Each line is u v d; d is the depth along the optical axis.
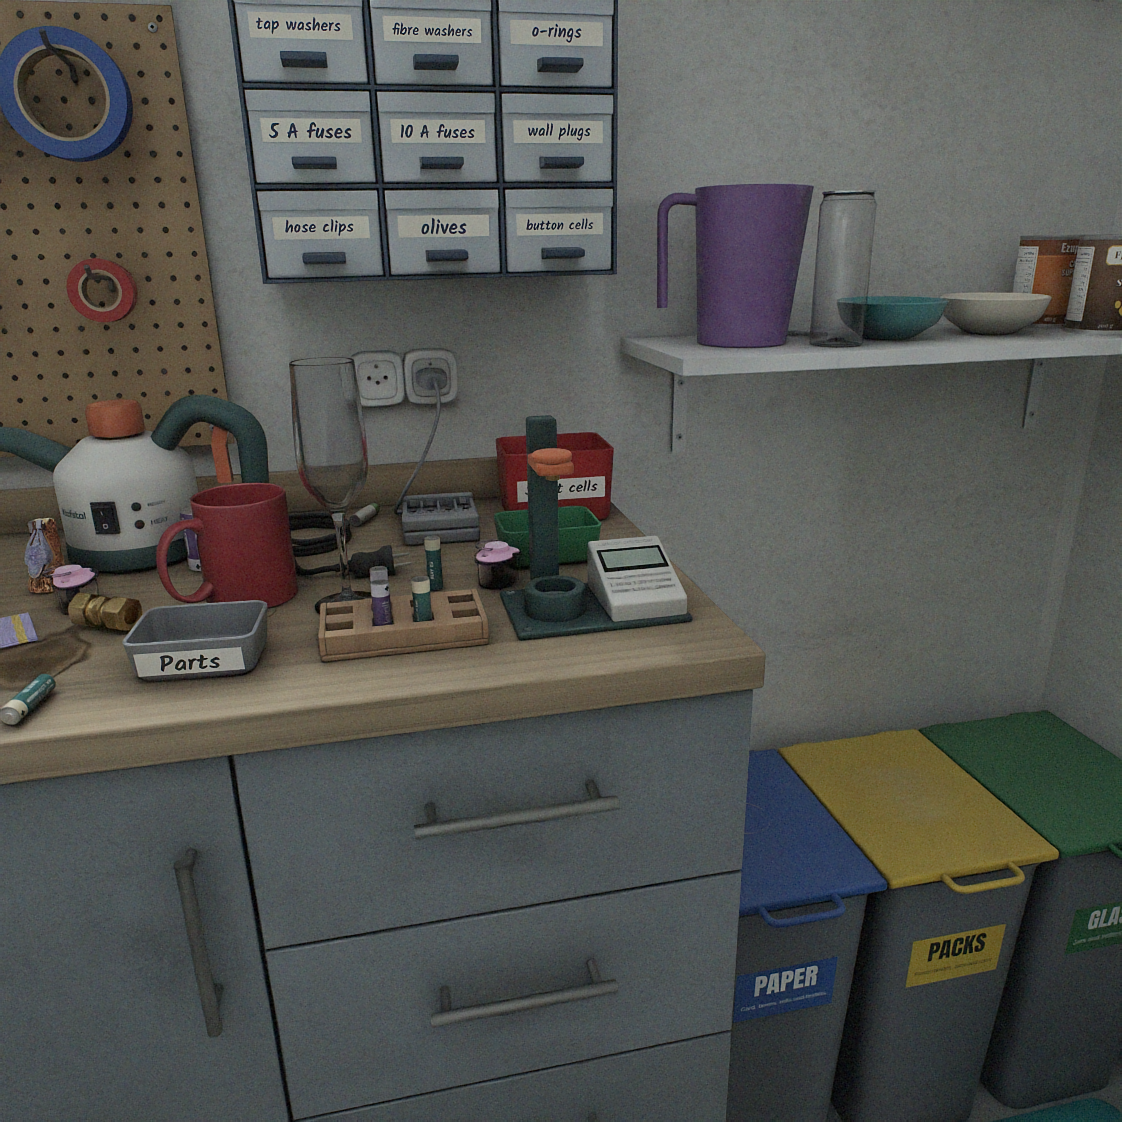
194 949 0.650
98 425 0.880
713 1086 0.870
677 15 1.009
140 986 0.691
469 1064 0.792
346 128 0.841
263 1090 0.751
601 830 0.738
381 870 0.704
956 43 1.087
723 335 0.985
